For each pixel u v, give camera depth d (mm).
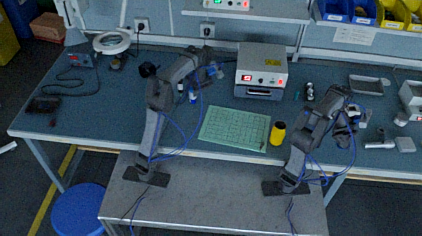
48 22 3098
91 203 1416
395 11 1385
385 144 1287
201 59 1187
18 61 2940
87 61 1599
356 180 2099
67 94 1495
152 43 1756
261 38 1650
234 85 1565
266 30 1610
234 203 1229
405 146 1289
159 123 1146
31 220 1845
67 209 1391
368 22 1324
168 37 1690
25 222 1834
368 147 1290
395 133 1367
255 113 1429
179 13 1594
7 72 2822
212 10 1380
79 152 1992
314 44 1639
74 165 1923
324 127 922
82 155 2016
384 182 2089
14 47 2995
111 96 1491
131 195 1244
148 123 1138
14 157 2162
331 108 983
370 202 1985
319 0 1409
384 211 1940
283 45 1510
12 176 2054
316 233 1151
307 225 1173
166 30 1681
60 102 1436
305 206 1227
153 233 1823
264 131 1355
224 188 1274
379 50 1611
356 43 1598
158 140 1199
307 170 1343
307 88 1536
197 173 1320
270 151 1285
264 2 1443
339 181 1389
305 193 1255
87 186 1478
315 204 1233
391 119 1426
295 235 1152
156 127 1105
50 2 3493
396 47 1581
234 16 1366
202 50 1182
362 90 1515
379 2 1341
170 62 1684
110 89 1525
